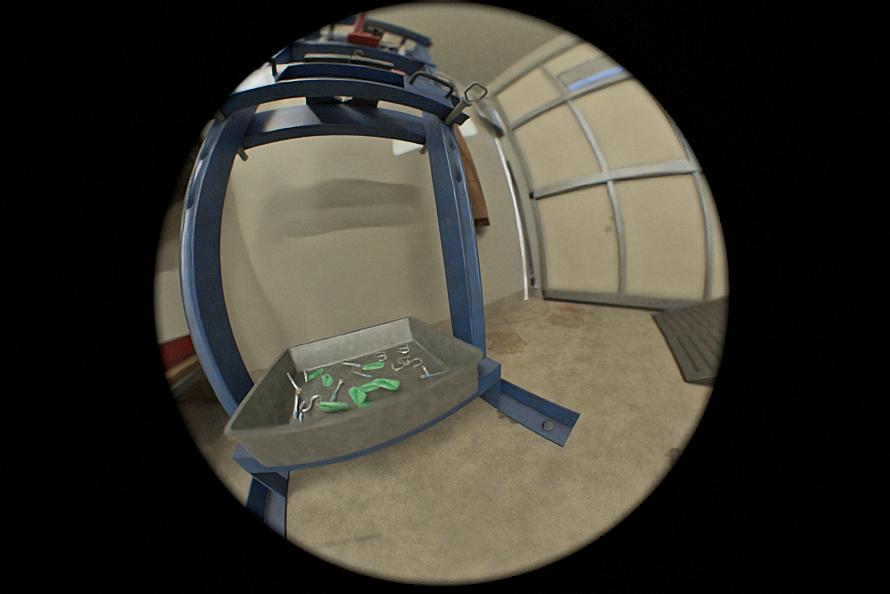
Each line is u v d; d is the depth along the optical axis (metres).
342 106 0.164
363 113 0.200
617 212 0.444
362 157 0.443
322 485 0.087
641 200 0.293
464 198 0.291
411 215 0.593
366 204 0.489
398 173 0.539
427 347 0.339
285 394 0.160
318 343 0.279
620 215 0.434
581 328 0.511
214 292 0.077
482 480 0.128
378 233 0.528
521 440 0.186
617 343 0.319
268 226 0.291
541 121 0.570
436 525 0.060
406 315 0.613
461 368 0.166
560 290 0.891
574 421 0.160
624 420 0.103
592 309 0.654
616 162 0.327
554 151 0.628
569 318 0.639
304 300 0.397
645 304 0.381
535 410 0.241
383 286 0.555
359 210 0.478
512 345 0.546
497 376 0.256
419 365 0.280
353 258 0.487
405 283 0.603
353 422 0.105
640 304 0.411
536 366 0.391
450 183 0.276
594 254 0.656
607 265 0.593
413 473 0.152
